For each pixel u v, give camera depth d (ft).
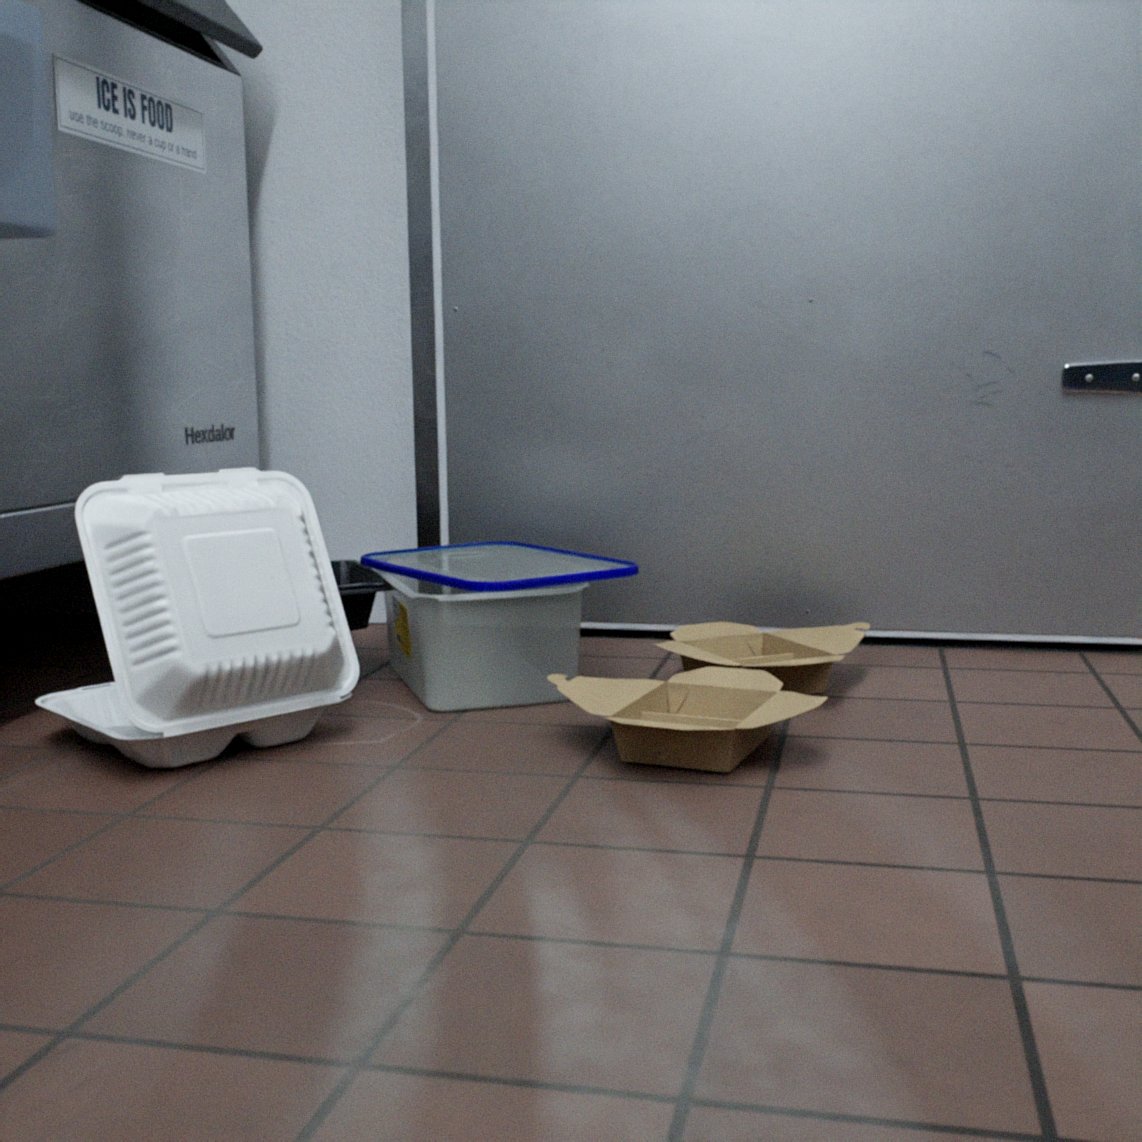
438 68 5.388
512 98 5.338
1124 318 4.946
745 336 5.263
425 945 2.558
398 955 2.515
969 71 4.948
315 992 2.367
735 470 5.345
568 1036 2.196
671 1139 1.894
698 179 5.220
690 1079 2.056
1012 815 3.267
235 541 3.787
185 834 3.209
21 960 2.515
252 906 2.761
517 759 3.808
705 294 5.275
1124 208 4.895
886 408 5.181
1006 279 5.019
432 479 5.813
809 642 4.713
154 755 3.693
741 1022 2.236
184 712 3.644
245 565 3.782
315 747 3.961
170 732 3.607
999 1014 2.252
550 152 5.334
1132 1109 1.956
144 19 5.477
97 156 4.535
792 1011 2.272
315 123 5.715
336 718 4.301
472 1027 2.231
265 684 3.783
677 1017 2.256
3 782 3.652
